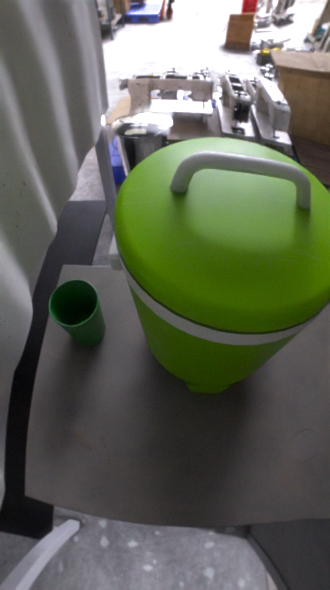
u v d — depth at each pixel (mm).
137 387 475
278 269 212
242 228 225
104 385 477
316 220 233
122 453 426
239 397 463
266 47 3235
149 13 4711
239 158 209
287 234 223
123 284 559
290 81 1444
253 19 3602
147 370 487
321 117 1611
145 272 223
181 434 439
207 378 373
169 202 239
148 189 252
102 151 1113
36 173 546
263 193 243
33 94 421
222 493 389
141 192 252
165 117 1087
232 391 468
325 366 477
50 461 414
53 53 445
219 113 1510
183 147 283
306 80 1414
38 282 1228
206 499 385
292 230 225
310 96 1498
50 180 628
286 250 217
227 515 367
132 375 484
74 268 577
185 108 1532
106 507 379
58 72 487
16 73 362
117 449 429
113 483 401
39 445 426
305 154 1705
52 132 544
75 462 416
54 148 580
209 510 375
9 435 934
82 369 489
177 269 218
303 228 226
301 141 1787
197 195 242
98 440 435
